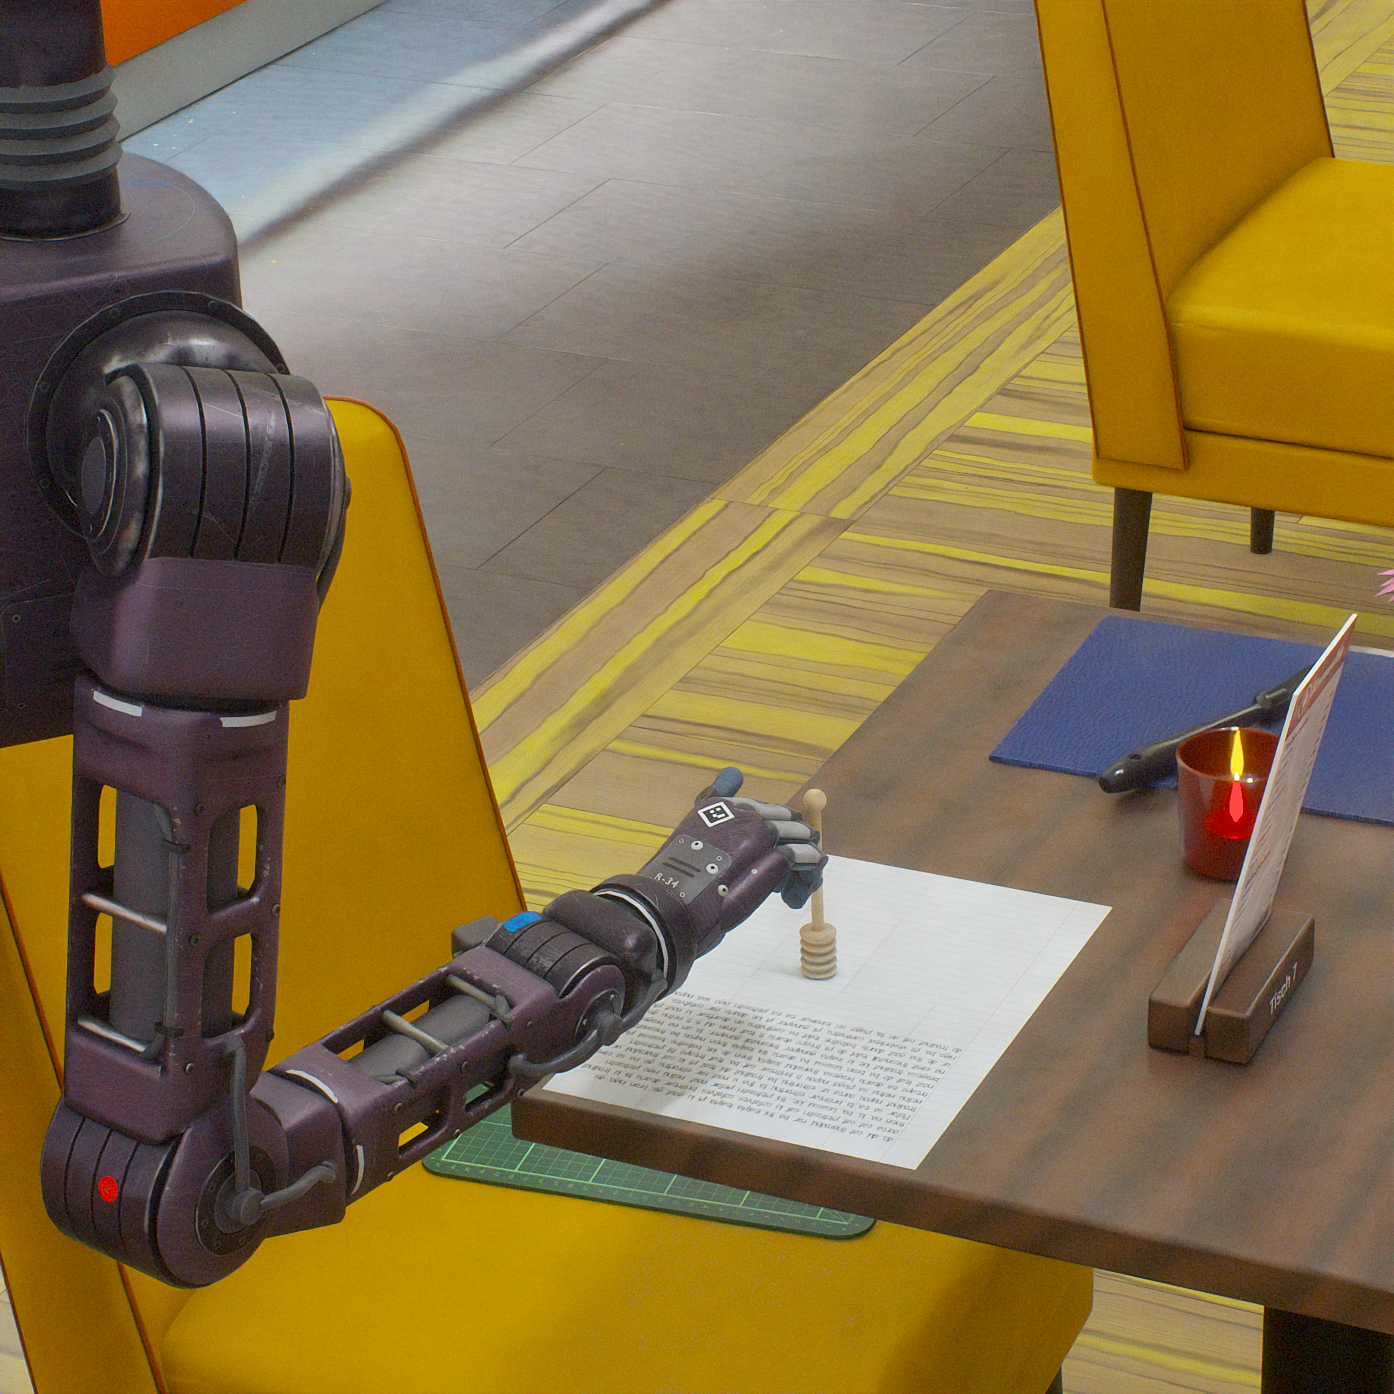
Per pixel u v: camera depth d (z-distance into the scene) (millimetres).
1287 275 4045
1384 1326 1932
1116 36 3910
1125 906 2274
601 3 6754
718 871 2047
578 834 4012
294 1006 2607
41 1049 2324
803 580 4560
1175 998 2117
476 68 6434
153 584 1650
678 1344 2390
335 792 2660
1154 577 4535
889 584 4542
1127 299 3972
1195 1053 2121
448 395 5125
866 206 5748
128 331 1717
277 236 5714
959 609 4474
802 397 5076
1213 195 4165
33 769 2343
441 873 2759
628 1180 2550
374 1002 2689
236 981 2548
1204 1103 2079
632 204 5792
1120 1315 3223
